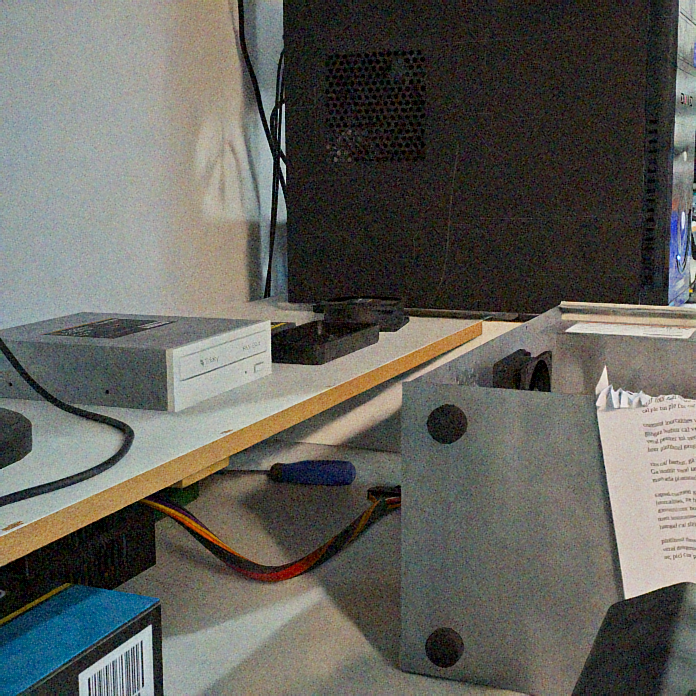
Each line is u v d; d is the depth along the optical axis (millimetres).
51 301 1053
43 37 1021
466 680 679
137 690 610
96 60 1094
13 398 795
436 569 676
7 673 535
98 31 1095
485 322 1158
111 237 1133
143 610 611
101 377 765
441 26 1114
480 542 662
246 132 1374
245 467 1169
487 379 826
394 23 1133
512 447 645
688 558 610
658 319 998
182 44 1232
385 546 926
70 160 1067
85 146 1086
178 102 1232
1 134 978
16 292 1007
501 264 1126
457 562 670
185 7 1234
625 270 1078
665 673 350
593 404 623
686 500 605
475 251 1135
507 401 642
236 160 1355
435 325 1128
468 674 678
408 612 688
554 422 633
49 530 535
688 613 397
